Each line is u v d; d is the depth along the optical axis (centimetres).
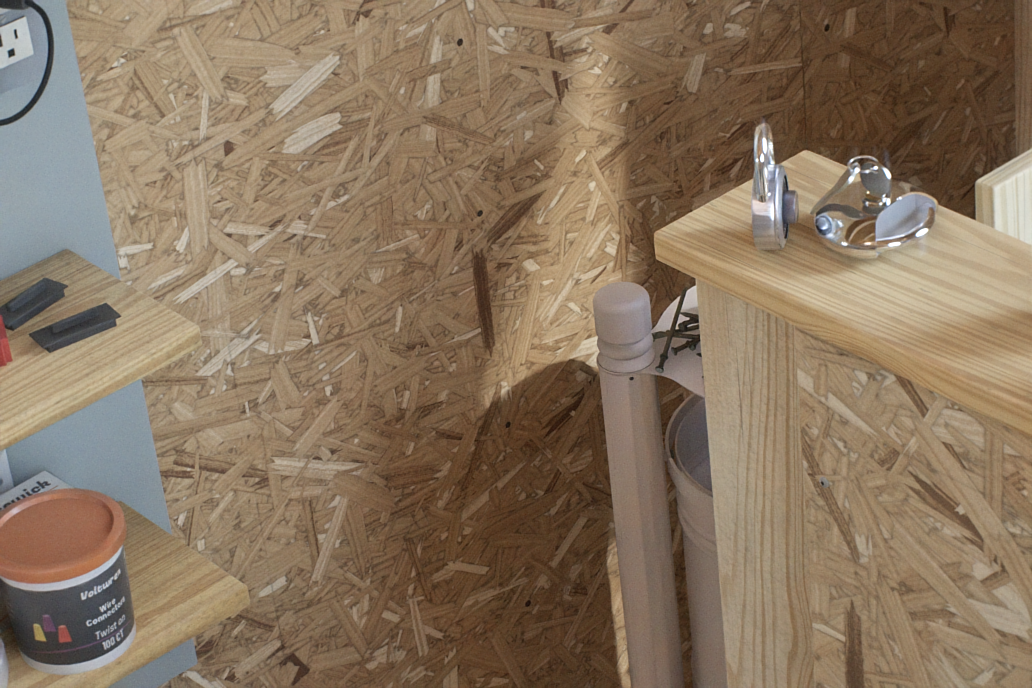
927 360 153.0
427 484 259.0
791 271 161.6
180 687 247.8
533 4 246.8
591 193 259.6
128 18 219.8
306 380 244.9
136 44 221.1
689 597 253.2
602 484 274.6
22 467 225.9
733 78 266.6
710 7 261.2
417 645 265.5
